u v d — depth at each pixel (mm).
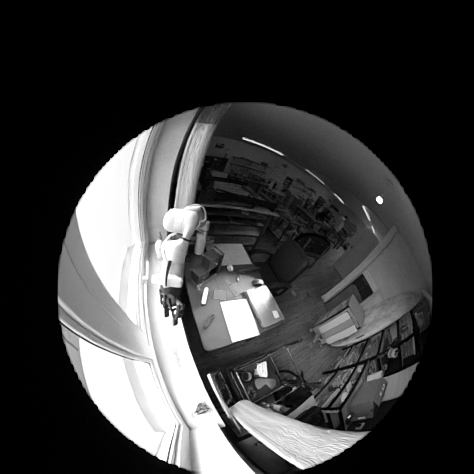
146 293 626
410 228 393
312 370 1683
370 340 1549
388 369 758
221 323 902
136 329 358
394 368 632
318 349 1940
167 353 527
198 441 223
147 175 359
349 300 1587
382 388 417
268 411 354
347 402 617
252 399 833
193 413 390
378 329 1202
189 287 958
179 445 135
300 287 2606
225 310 963
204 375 1238
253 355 1109
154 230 755
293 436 158
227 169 3411
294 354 1753
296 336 1938
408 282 885
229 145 2451
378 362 853
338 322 1515
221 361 1398
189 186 563
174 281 318
